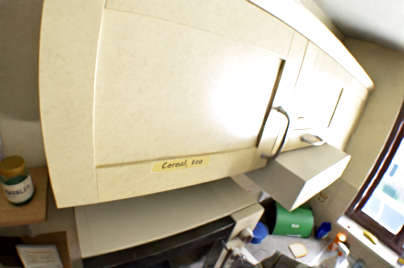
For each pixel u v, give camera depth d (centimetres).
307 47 41.1
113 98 24.4
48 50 16.7
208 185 55.8
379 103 100.0
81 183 26.0
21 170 33.2
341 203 123.5
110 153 27.6
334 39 42.8
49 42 16.4
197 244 39.2
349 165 120.1
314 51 43.5
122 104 25.5
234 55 32.0
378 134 101.9
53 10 15.1
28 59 36.0
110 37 20.7
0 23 28.0
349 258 108.4
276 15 31.4
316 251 115.0
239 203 51.0
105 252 29.7
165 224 39.5
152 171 32.5
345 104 75.5
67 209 59.8
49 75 18.0
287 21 33.5
